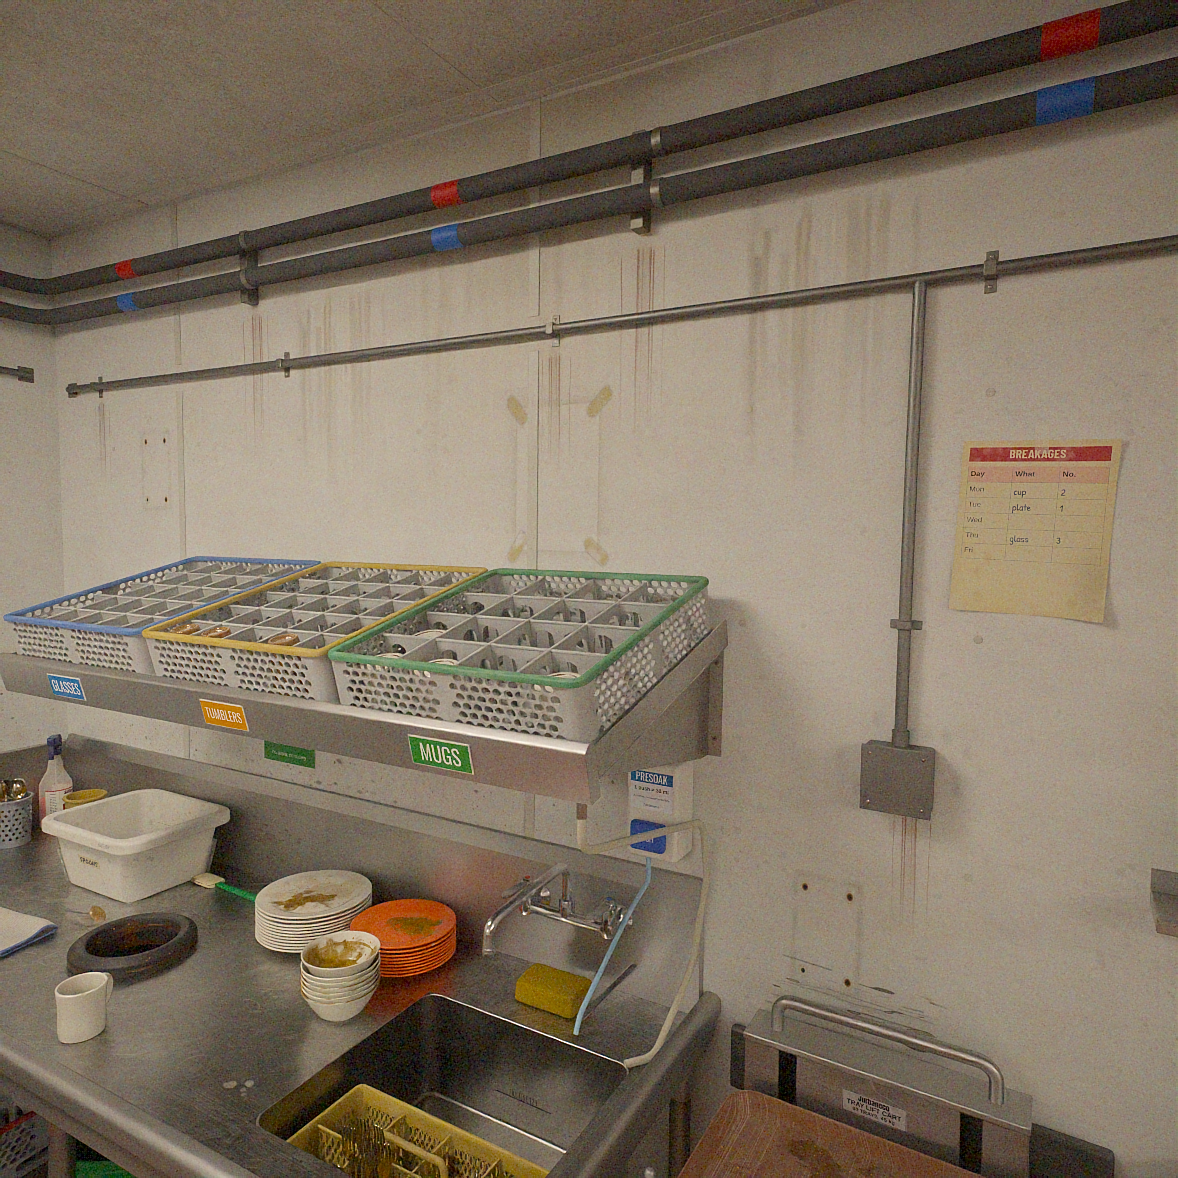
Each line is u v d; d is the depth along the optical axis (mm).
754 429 1554
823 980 1545
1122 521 1276
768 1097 1414
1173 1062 1284
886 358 1431
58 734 2677
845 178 1451
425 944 1783
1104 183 1267
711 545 1608
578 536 1757
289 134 1936
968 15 1346
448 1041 1709
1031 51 1239
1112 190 1262
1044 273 1310
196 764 2427
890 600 1449
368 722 1331
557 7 1457
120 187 2263
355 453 2067
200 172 2154
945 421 1390
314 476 2143
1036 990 1370
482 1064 1667
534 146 1757
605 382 1706
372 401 2029
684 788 1608
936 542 1407
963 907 1418
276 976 1782
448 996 1710
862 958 1507
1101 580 1290
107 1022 1620
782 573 1541
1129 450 1267
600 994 1723
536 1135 1609
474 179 1741
